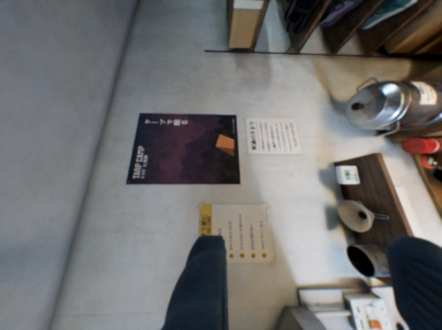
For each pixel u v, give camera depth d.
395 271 0.066
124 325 0.433
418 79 0.562
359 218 0.488
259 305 0.461
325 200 0.575
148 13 0.903
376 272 0.399
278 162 0.619
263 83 0.757
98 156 0.596
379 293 0.474
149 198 0.552
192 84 0.736
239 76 0.766
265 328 0.443
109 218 0.524
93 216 0.524
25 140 0.370
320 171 0.613
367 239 0.491
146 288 0.463
